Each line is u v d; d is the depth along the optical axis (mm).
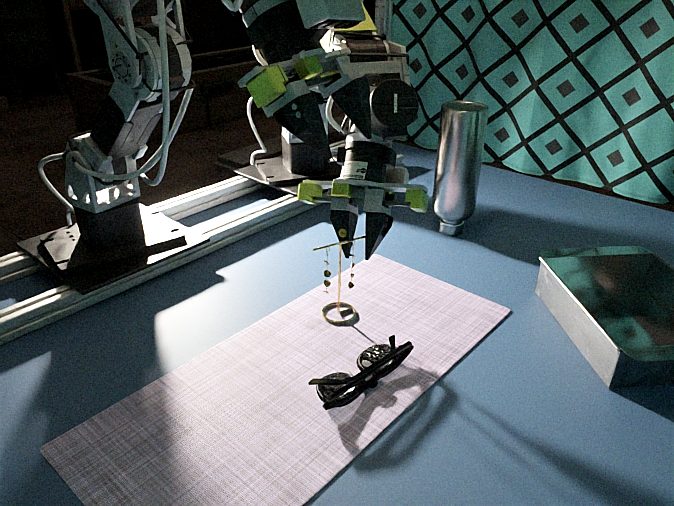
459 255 889
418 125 1375
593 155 1134
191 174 3311
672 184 1053
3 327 677
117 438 553
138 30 613
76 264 767
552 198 1095
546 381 631
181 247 831
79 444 546
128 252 802
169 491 499
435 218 1011
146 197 3002
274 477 513
